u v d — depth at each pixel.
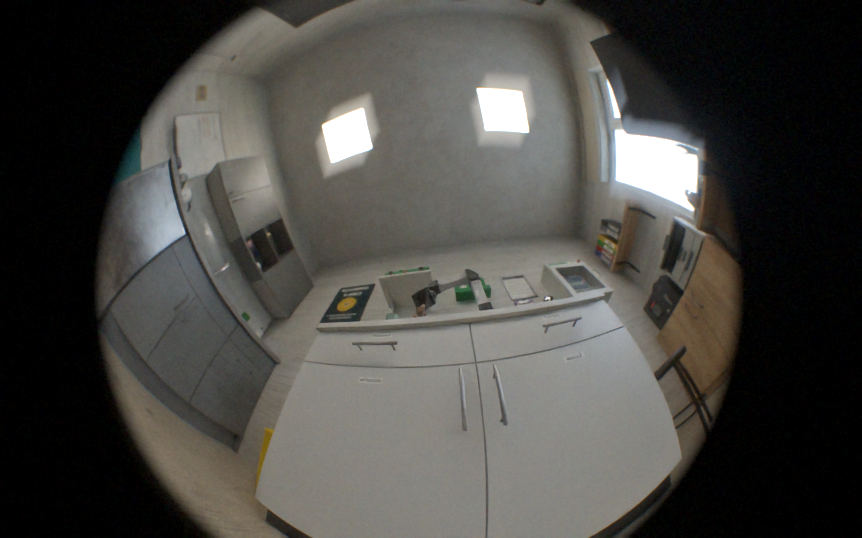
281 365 1.138
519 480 0.201
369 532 0.134
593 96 0.570
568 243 1.860
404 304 1.464
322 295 1.919
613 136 0.746
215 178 0.726
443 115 1.425
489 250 2.030
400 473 0.272
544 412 0.314
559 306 0.565
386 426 0.379
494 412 0.360
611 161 0.963
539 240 2.045
